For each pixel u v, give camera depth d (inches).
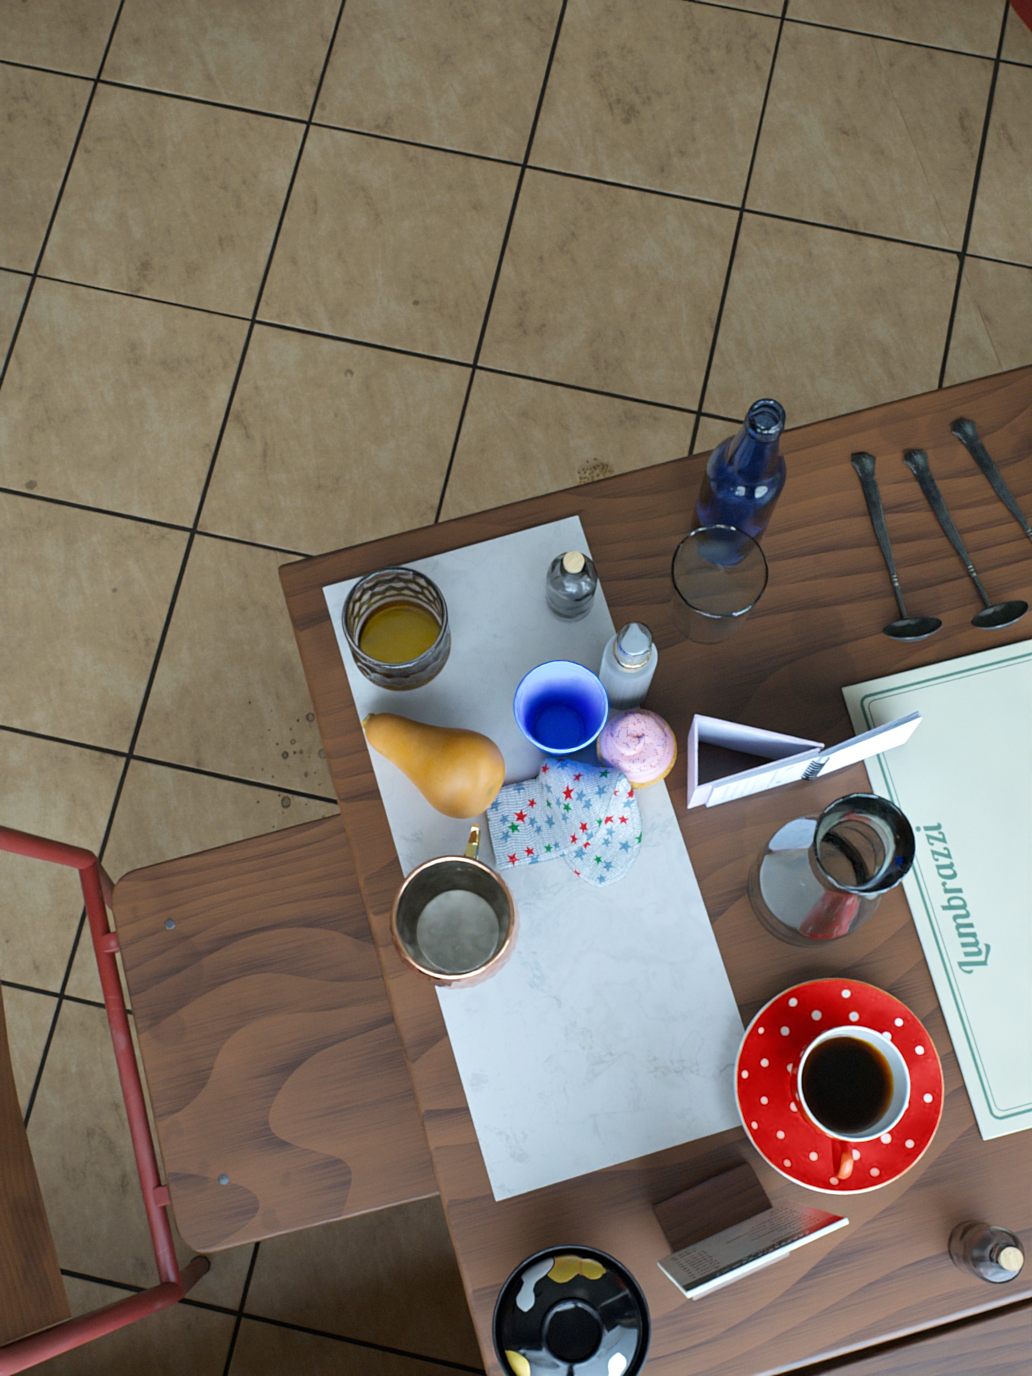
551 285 87.46
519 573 52.80
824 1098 47.32
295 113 89.87
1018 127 89.62
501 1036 49.41
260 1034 60.79
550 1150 48.64
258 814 80.86
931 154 89.24
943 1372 51.63
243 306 87.19
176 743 81.69
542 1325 43.98
